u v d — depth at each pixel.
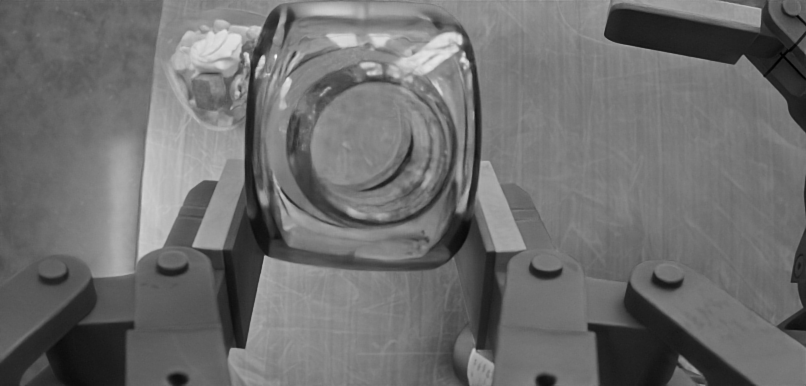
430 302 0.426
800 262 0.134
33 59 1.186
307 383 0.391
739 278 0.474
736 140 0.512
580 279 0.091
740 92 0.528
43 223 1.090
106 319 0.080
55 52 1.202
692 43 0.159
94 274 1.084
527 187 0.466
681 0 0.151
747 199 0.497
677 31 0.155
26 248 1.065
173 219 0.409
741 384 0.067
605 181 0.479
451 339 0.420
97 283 0.088
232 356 0.387
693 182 0.493
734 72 0.533
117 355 0.081
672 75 0.519
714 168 0.500
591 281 0.098
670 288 0.088
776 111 0.530
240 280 0.102
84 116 1.177
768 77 0.161
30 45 1.193
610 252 0.462
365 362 0.403
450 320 0.424
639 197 0.480
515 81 0.490
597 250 0.460
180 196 0.415
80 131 1.166
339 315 0.411
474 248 0.112
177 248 0.093
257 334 0.396
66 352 0.077
